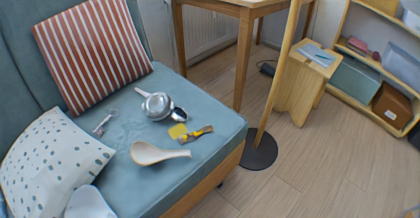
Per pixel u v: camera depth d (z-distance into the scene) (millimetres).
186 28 1186
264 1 583
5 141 409
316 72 772
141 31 789
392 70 802
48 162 315
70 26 461
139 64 694
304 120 1012
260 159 907
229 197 780
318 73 765
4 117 396
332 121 1100
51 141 359
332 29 1245
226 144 537
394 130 913
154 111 536
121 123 572
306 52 878
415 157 775
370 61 913
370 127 1039
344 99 1231
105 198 379
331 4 1130
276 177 846
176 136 532
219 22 1396
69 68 491
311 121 1107
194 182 489
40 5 399
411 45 737
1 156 393
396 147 878
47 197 268
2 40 325
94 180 412
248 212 722
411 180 660
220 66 1543
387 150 876
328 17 1214
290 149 963
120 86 676
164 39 1214
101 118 581
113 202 375
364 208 637
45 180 284
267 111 732
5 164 272
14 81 411
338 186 765
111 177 426
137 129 558
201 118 590
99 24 527
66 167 336
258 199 767
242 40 708
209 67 1531
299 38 1536
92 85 562
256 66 1552
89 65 532
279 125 1091
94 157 398
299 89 942
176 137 530
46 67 510
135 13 726
